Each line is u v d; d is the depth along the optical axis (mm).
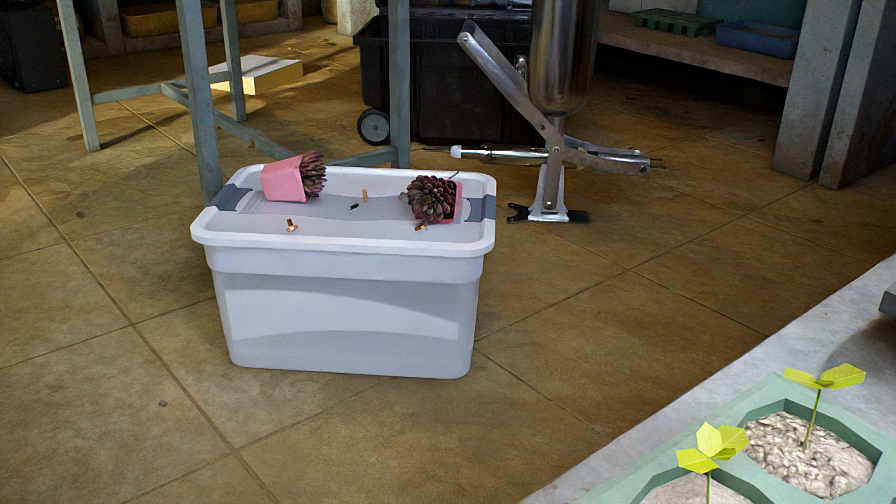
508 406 1234
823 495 239
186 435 1158
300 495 1054
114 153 2250
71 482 1064
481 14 2478
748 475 240
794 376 250
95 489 1054
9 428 1161
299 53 3427
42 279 1575
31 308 1473
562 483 304
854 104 1970
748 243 1779
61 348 1358
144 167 2151
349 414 1210
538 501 296
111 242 1731
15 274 1591
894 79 2055
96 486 1059
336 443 1150
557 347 1386
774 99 2733
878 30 1873
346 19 3741
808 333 405
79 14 3478
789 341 398
